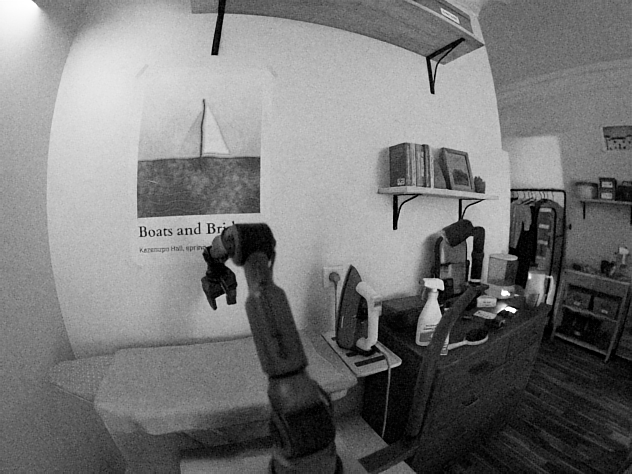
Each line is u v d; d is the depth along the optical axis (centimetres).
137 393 50.1
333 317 104.6
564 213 194.1
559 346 183.0
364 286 77.5
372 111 98.5
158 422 44.9
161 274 79.5
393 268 111.7
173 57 68.9
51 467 28.2
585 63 123.5
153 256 77.7
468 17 78.5
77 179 63.5
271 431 32.4
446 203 118.6
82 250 67.4
